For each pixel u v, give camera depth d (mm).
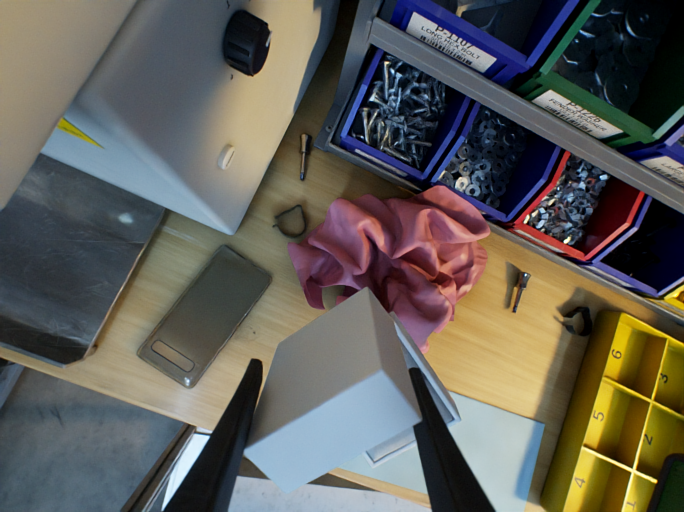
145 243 354
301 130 419
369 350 106
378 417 99
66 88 90
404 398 98
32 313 328
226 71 177
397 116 377
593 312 471
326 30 371
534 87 252
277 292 392
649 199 369
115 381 351
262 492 954
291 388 116
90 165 260
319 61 409
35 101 83
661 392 472
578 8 222
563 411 446
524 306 451
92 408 1113
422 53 256
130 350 357
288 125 397
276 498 959
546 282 462
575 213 404
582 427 416
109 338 354
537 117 270
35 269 333
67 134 163
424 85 378
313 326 151
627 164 278
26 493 1055
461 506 80
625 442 443
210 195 238
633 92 266
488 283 445
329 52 437
